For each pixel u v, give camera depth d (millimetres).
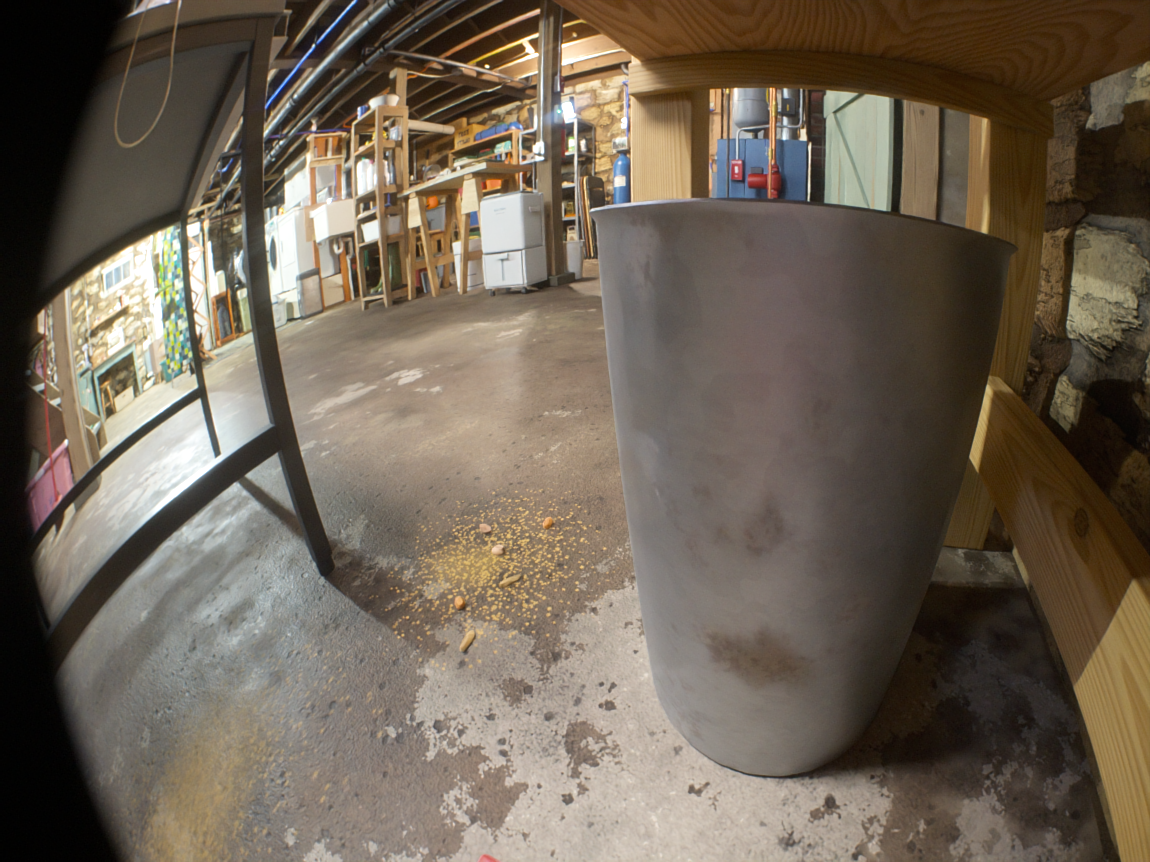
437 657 401
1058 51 217
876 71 385
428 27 2363
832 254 162
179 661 222
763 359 186
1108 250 320
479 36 2722
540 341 1571
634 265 208
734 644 262
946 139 1411
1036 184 384
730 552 234
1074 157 368
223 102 233
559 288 2840
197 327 3068
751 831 283
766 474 207
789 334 178
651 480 255
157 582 291
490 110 5028
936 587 512
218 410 1097
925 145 1410
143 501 449
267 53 214
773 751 304
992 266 180
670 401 219
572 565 554
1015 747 305
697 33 369
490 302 2522
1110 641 176
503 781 300
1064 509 262
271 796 188
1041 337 528
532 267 2683
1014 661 393
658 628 314
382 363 1445
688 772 329
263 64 216
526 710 367
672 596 279
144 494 476
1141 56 141
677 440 226
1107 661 174
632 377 239
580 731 356
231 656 288
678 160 498
